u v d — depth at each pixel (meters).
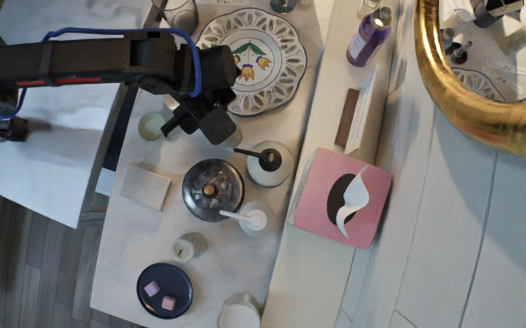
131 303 0.750
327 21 0.813
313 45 0.807
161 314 0.740
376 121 0.639
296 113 0.792
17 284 1.615
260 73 0.789
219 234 0.767
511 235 0.216
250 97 0.771
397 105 0.570
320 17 0.814
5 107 0.460
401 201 0.460
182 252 0.659
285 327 0.604
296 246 0.618
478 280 0.242
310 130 0.636
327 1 0.818
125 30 0.469
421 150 0.429
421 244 0.365
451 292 0.276
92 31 0.450
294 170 0.780
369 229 0.498
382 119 0.640
